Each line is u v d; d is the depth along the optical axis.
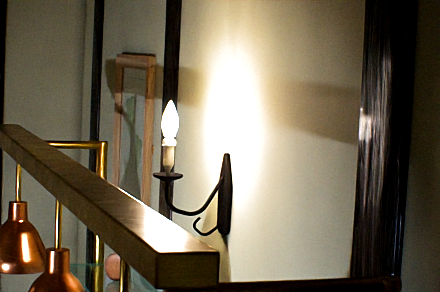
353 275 1.652
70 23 3.820
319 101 1.812
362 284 1.284
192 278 1.197
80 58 3.850
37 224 3.881
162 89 2.793
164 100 2.737
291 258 1.929
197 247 1.222
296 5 1.911
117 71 3.221
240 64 2.203
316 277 1.819
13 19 3.752
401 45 1.500
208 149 2.409
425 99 1.457
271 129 2.031
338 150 1.737
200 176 2.466
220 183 2.266
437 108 1.425
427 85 1.452
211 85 2.391
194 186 2.511
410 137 1.500
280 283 1.252
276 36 2.006
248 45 2.157
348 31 1.699
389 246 1.535
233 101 2.245
